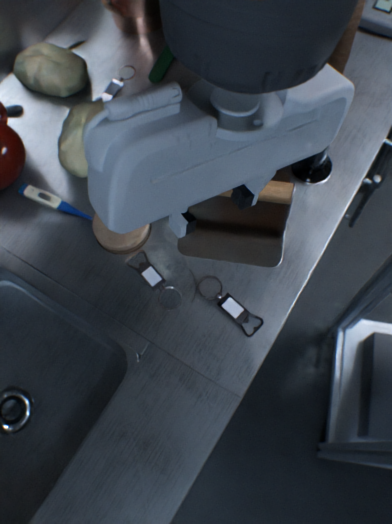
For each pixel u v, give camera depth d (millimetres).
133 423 518
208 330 555
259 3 185
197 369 538
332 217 605
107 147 249
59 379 710
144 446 507
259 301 566
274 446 1321
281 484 1280
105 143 246
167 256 597
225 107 277
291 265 582
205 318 561
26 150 679
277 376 1399
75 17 789
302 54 211
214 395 525
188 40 216
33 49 704
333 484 1271
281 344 1437
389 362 1153
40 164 667
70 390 702
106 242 586
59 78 684
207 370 537
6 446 674
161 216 303
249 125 273
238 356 541
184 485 489
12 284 777
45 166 665
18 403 696
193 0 197
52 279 595
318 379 1388
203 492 1284
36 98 719
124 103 234
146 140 245
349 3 200
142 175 261
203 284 579
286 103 287
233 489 1282
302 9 189
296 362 1412
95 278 591
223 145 288
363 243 1555
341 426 1193
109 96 705
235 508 1263
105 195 267
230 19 195
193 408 521
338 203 613
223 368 536
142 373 540
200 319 561
